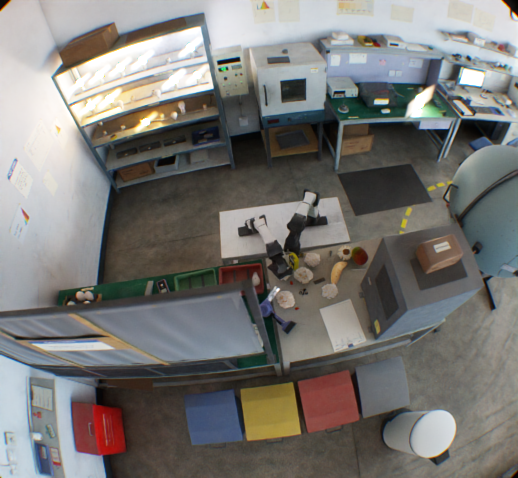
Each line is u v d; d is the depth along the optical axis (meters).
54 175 2.338
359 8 2.362
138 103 2.719
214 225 3.266
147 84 2.908
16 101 1.687
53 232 2.263
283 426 1.768
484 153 1.631
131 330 0.958
